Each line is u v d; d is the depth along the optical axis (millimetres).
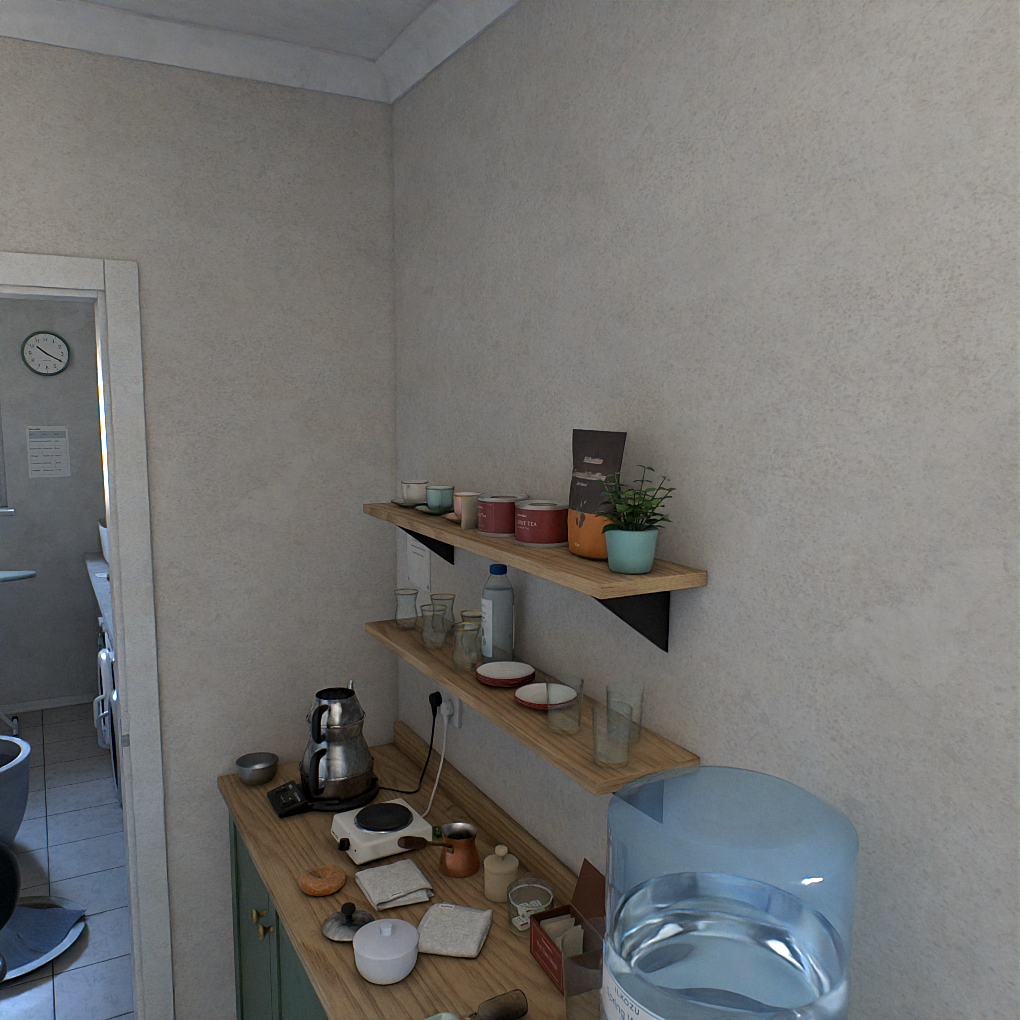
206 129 2044
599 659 1552
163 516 2102
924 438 961
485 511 1588
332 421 2273
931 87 930
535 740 1384
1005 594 891
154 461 2078
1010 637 889
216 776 2240
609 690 1530
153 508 2089
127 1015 2610
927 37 930
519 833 1814
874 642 1035
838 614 1080
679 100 1280
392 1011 1375
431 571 2196
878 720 1037
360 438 2314
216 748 2231
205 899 2265
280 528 2241
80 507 5104
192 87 2019
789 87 1099
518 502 1523
